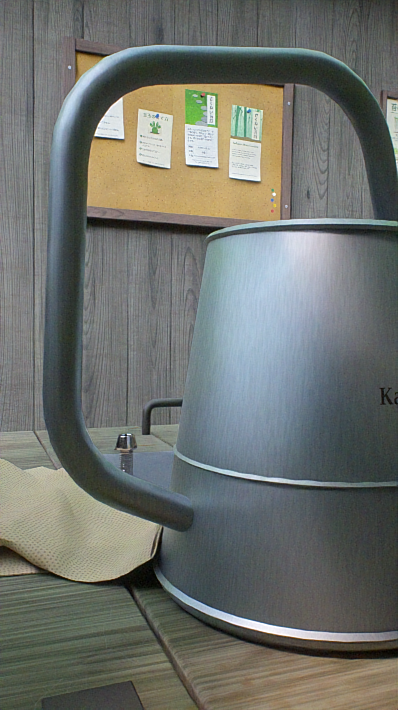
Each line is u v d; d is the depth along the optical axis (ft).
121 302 5.658
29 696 0.662
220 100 5.807
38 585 0.940
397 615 0.756
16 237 5.301
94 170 5.429
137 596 0.915
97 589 0.929
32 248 5.353
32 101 5.283
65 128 0.742
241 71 0.854
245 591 0.780
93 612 0.855
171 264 5.823
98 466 0.781
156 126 5.601
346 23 6.319
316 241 0.790
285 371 0.785
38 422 5.456
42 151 5.335
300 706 0.652
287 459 0.774
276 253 0.806
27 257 5.342
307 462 0.767
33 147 5.348
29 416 5.427
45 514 1.112
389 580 0.757
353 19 6.345
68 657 0.739
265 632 0.756
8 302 5.308
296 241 0.796
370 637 0.741
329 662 0.738
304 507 0.763
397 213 1.005
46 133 5.338
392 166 0.994
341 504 0.758
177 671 0.739
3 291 5.289
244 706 0.650
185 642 0.778
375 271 0.788
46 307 0.758
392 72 6.550
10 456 1.844
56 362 0.751
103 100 0.760
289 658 0.745
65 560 0.988
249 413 0.802
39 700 0.655
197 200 5.784
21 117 5.259
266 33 6.015
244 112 5.898
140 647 0.764
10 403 5.363
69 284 0.749
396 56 6.556
